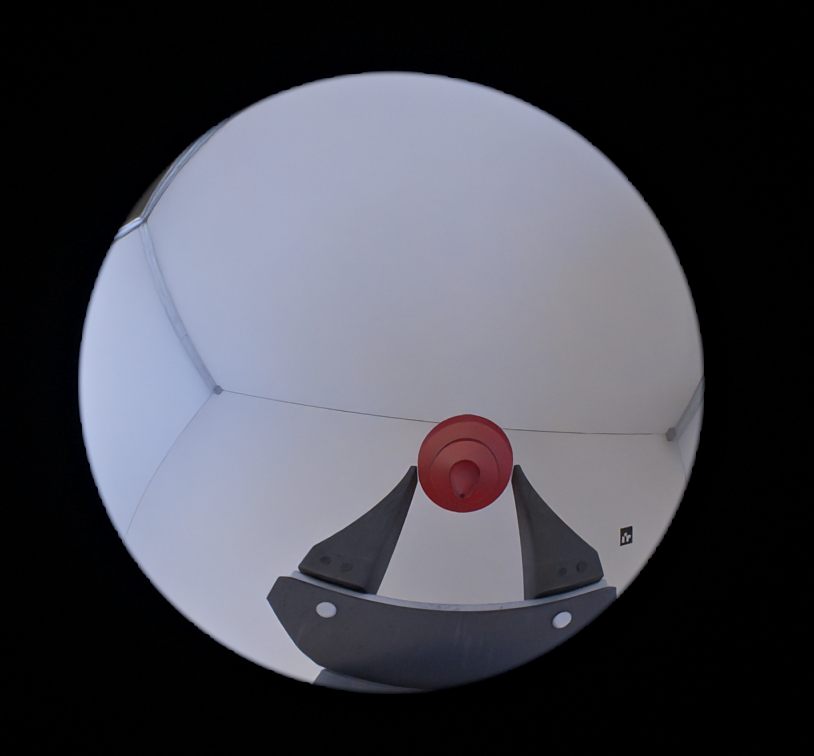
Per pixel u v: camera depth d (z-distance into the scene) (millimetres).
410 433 529
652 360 250
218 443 593
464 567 296
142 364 489
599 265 217
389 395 524
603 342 286
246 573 306
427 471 119
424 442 136
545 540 62
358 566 66
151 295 478
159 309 526
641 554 159
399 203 264
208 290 471
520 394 415
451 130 167
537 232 231
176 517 393
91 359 264
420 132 179
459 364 417
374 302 385
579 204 175
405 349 431
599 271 222
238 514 415
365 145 207
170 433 608
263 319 484
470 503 102
